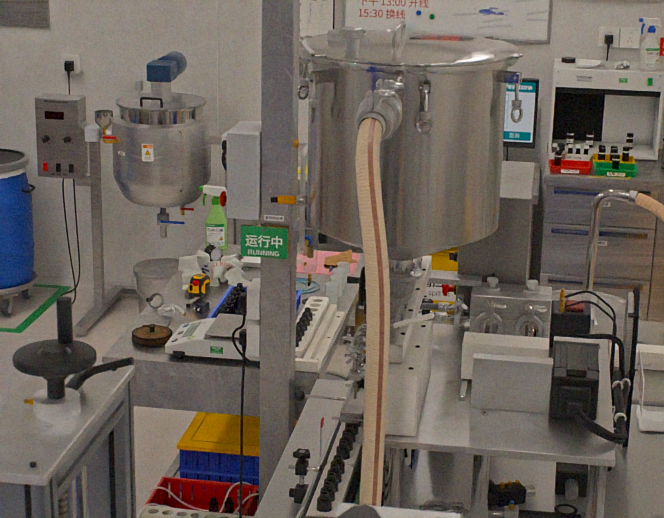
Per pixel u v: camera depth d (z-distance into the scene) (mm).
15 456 1570
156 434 5196
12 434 1625
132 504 1880
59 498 1582
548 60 6143
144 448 5079
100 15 6423
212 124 6487
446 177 2681
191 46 6394
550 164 5685
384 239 2197
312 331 3860
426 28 6180
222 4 6311
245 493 4200
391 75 2613
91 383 1776
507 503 2990
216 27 6348
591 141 6034
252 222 6596
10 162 6290
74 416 1673
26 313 6433
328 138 2724
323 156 2748
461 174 2694
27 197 6356
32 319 6356
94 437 1706
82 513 1795
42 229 6787
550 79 6166
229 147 3415
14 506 1543
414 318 2613
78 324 6163
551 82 6169
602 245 5701
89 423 1664
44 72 6549
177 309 4154
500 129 2764
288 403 3619
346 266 4402
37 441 1609
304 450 2957
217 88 6430
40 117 6126
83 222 6740
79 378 1748
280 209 3467
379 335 2251
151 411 5397
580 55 6113
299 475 2965
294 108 3406
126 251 6747
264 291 3538
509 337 2944
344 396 3433
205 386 3817
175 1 6344
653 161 5900
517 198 3175
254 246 3486
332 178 2736
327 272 4513
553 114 5911
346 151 2695
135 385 3852
